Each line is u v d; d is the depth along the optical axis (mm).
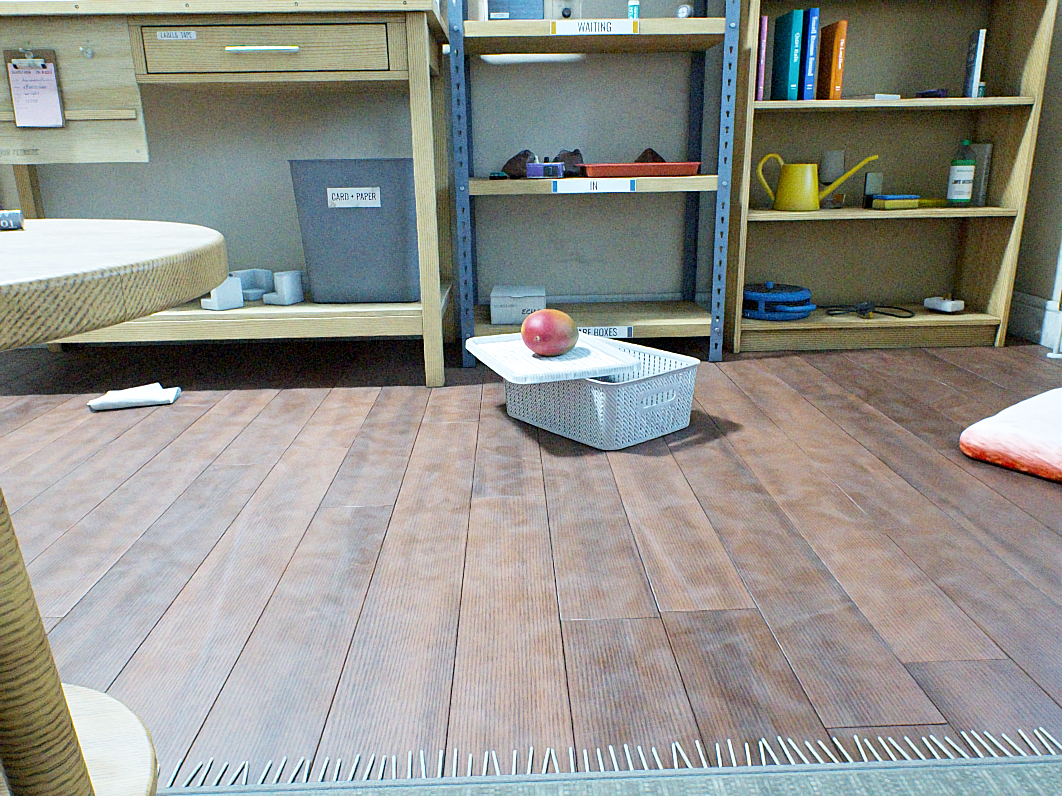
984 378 2058
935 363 2210
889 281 2594
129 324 1993
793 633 983
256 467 1543
